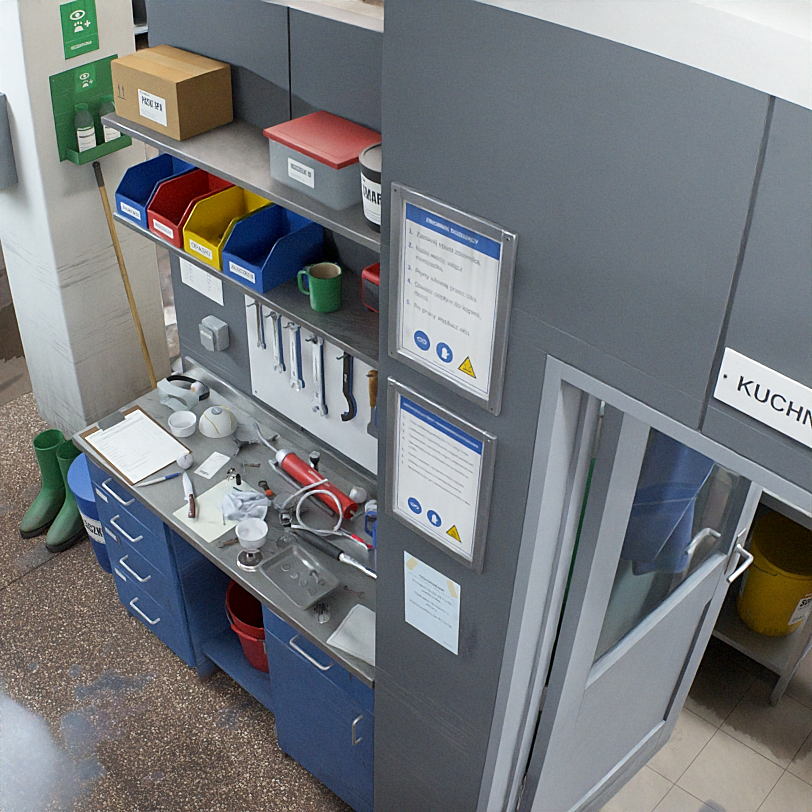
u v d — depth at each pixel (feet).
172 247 8.789
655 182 4.109
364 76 7.315
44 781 10.197
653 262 4.307
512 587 6.083
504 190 4.724
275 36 7.783
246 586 8.821
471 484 5.889
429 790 8.191
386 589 7.134
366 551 9.119
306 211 7.239
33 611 12.144
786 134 3.570
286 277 8.305
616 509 6.086
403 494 6.422
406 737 8.009
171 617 10.851
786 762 10.500
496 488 5.768
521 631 6.250
